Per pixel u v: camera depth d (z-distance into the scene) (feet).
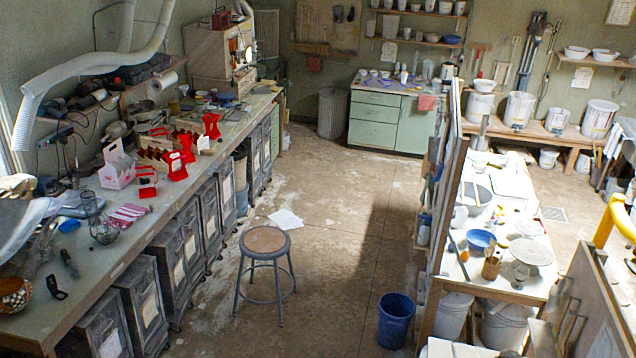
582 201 16.295
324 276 12.381
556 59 17.468
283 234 10.659
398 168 17.833
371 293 11.903
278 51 19.238
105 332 7.995
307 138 19.828
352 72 19.597
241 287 11.890
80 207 9.106
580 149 18.204
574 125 18.389
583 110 18.104
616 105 17.003
